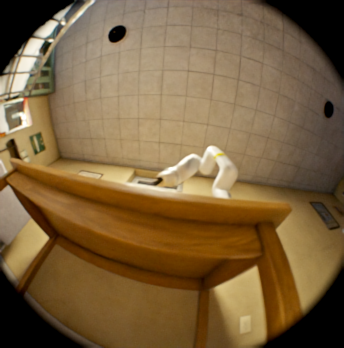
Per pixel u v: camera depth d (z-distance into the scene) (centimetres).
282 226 105.8
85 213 27.4
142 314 45.9
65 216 25.0
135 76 128.7
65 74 124.8
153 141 175.0
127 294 56.4
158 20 82.3
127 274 60.8
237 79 113.7
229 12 62.1
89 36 91.6
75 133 184.1
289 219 113.3
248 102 125.4
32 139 137.5
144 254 47.3
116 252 54.1
